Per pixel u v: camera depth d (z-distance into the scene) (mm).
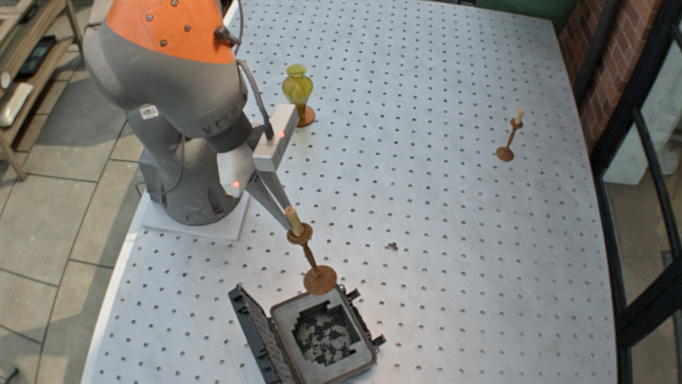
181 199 1238
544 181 1420
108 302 1168
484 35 1837
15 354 1741
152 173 1252
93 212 2228
